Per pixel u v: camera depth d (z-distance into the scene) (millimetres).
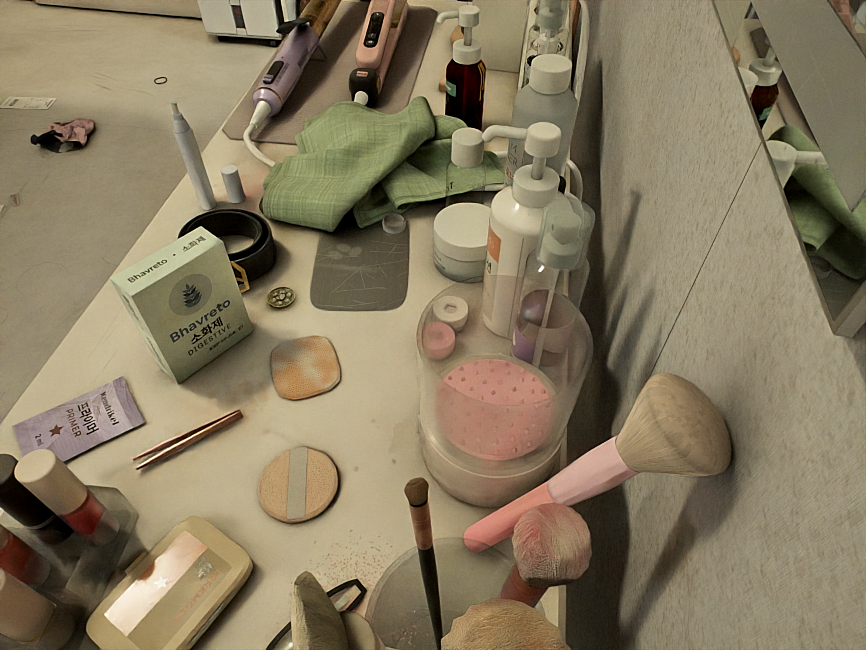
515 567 225
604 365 578
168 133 2035
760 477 239
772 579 221
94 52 2420
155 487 393
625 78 664
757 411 248
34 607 300
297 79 713
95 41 2484
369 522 378
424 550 251
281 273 527
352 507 385
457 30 826
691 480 313
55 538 360
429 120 614
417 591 351
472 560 363
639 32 616
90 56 2397
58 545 369
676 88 441
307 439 417
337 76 759
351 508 384
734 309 284
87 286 1554
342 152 579
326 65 779
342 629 206
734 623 247
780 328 237
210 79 2285
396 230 559
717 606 264
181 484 395
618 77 713
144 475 399
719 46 356
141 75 2300
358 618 209
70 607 345
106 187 1833
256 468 402
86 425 416
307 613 187
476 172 626
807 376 213
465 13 580
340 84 746
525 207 395
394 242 553
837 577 184
